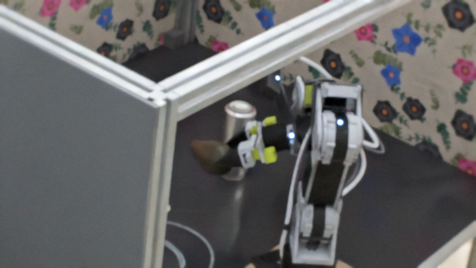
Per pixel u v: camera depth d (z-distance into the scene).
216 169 2.636
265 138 2.610
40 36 1.815
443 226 2.805
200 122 3.052
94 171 1.795
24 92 1.830
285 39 1.878
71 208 1.855
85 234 1.856
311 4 3.115
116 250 1.826
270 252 2.622
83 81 1.744
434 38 2.932
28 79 1.814
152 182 1.741
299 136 2.598
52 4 2.947
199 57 3.319
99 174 1.791
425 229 2.787
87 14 3.062
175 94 1.709
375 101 3.099
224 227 2.710
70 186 1.839
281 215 2.771
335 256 2.525
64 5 2.982
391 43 3.011
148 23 3.270
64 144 1.815
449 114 2.980
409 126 3.062
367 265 2.655
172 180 2.835
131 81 1.733
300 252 2.504
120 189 1.775
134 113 1.705
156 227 1.804
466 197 2.912
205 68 1.779
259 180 2.875
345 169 2.385
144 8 3.231
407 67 3.007
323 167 2.381
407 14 2.955
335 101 2.507
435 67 2.958
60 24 2.999
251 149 2.562
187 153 2.933
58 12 2.975
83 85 1.747
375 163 2.989
